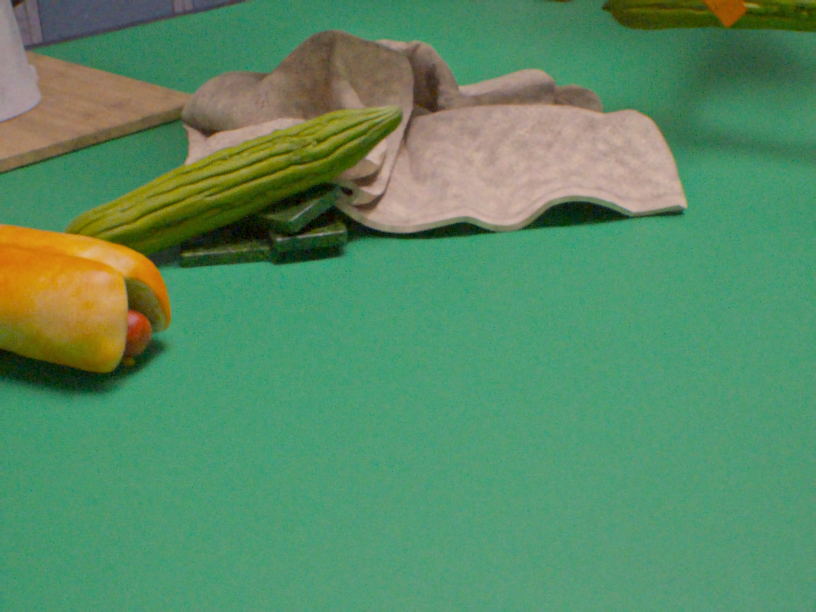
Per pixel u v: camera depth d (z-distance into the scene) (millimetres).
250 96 656
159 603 339
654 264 554
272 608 336
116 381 461
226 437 421
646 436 415
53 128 743
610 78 869
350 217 619
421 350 479
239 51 975
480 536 365
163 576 350
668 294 523
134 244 552
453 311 512
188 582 347
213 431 425
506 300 521
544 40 988
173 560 357
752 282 533
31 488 394
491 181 635
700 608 332
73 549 363
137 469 403
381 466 402
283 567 353
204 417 434
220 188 552
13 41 776
